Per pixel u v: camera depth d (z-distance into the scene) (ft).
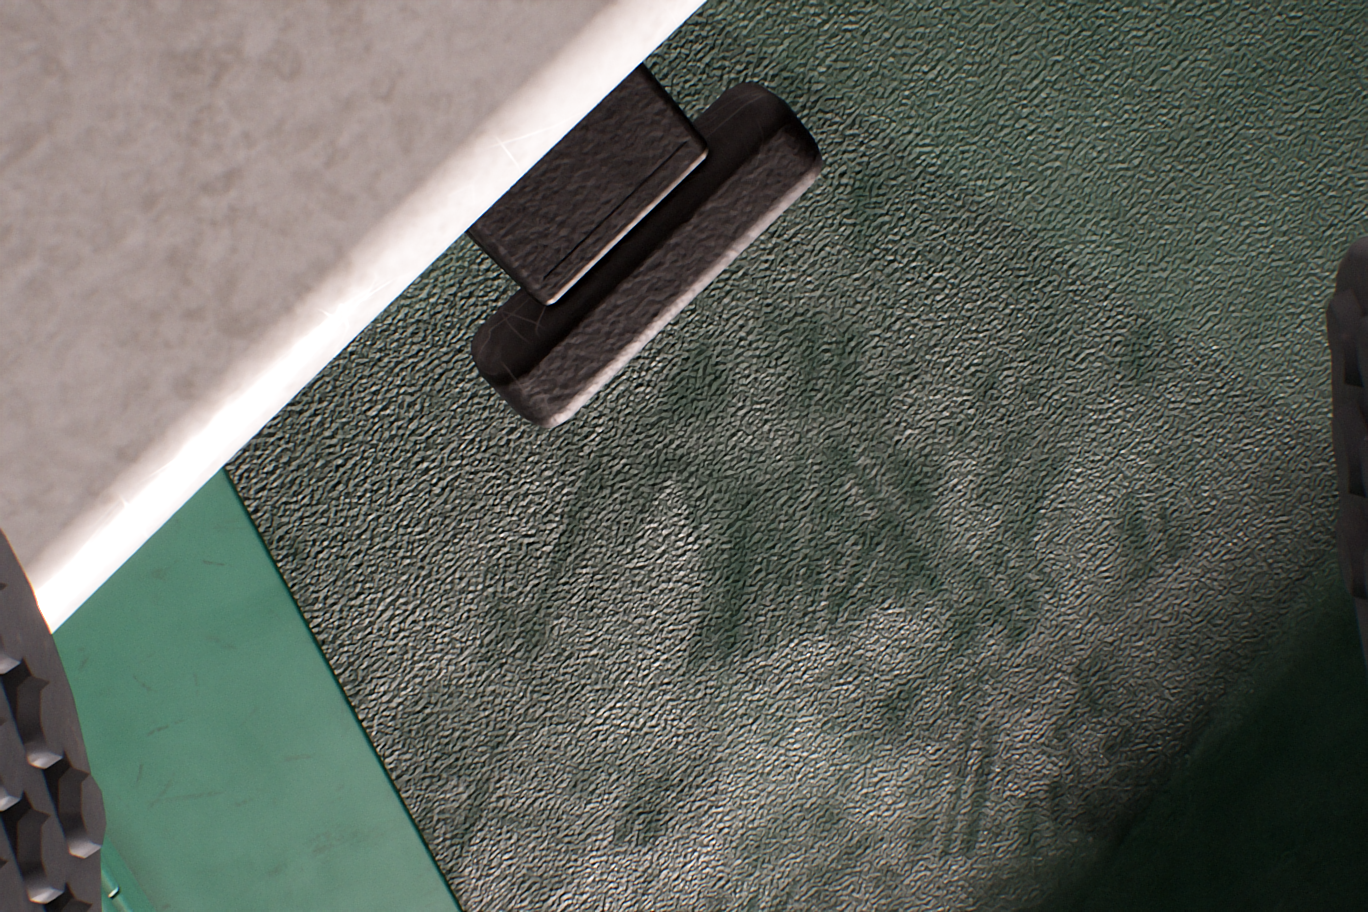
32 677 0.282
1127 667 4.397
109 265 1.029
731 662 3.978
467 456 3.587
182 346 1.060
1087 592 4.269
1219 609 4.440
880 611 4.073
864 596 4.044
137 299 1.041
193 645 2.987
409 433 3.527
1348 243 4.192
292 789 3.144
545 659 3.809
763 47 3.510
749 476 3.832
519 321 1.247
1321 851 4.889
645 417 3.697
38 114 0.987
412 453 3.544
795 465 3.862
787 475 3.864
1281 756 4.700
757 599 3.945
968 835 4.401
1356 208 4.165
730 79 3.509
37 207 1.003
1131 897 4.681
